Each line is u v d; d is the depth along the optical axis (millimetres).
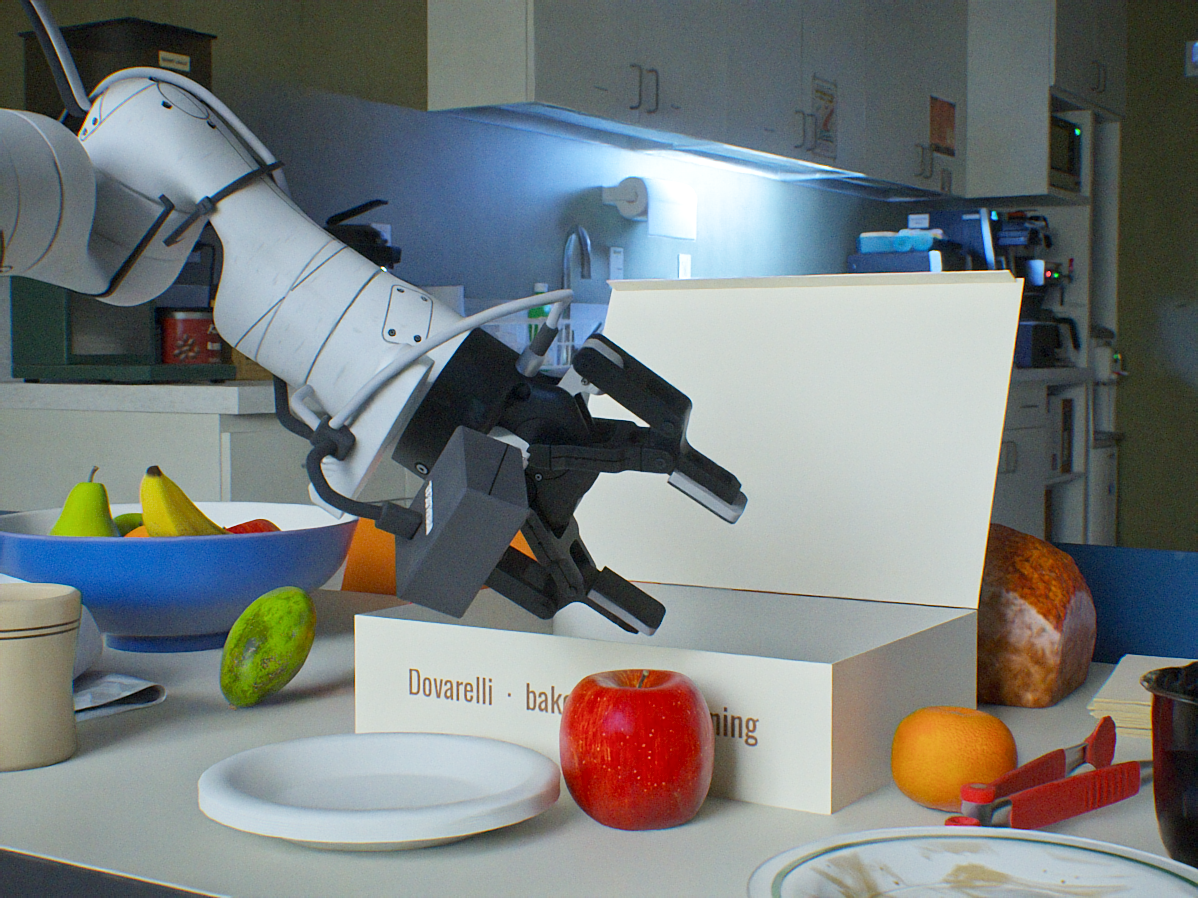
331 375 797
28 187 708
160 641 1300
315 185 3811
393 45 4029
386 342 791
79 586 1224
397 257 3541
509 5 4007
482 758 883
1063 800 814
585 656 919
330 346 793
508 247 4451
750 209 5614
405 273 4092
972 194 6431
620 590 846
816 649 1077
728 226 5487
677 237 4925
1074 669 1149
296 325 793
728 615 1109
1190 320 6993
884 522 1069
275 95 3694
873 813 850
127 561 1209
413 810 759
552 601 845
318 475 739
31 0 735
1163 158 7022
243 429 2781
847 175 5640
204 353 3206
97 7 3272
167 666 1247
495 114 4373
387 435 760
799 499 1104
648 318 1211
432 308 808
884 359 1107
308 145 3788
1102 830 820
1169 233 7022
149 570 1213
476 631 956
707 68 4695
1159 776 746
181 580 1221
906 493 1068
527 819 838
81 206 739
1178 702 728
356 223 3934
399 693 987
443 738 904
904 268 5910
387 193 4026
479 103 4064
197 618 1261
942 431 1070
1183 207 6989
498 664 949
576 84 4138
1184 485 7034
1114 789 842
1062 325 6823
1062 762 881
